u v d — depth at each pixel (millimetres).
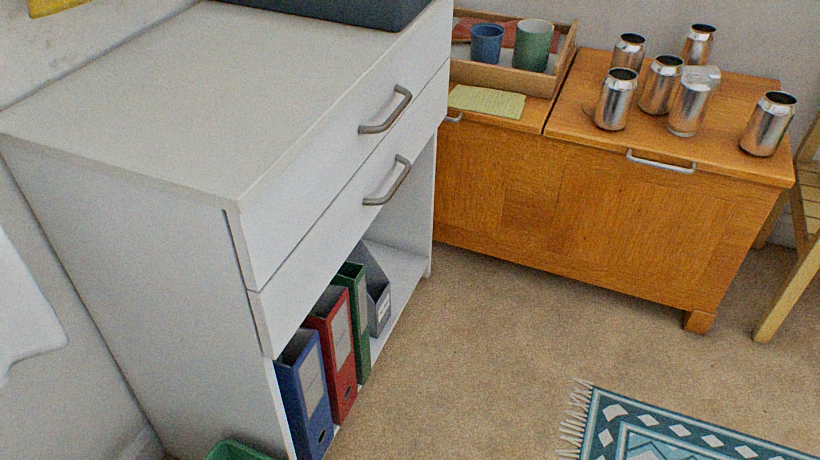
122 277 751
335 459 1147
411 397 1252
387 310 1286
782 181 1074
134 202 630
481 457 1153
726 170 1102
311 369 901
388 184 967
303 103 679
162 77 723
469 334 1380
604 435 1184
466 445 1172
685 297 1340
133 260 712
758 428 1207
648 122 1210
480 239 1471
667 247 1272
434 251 1590
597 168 1218
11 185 718
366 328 1101
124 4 804
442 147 1335
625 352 1346
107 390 973
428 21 942
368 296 1187
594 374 1301
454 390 1266
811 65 1334
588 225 1316
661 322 1414
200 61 757
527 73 1255
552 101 1273
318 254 776
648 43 1439
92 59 779
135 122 645
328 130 709
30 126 636
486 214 1410
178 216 615
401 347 1350
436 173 1390
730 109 1253
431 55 1001
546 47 1262
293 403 905
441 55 1054
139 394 1001
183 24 844
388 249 1482
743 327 1405
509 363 1320
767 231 1564
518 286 1497
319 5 844
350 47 793
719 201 1158
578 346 1357
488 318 1417
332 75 732
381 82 825
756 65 1378
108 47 798
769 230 1560
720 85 1334
